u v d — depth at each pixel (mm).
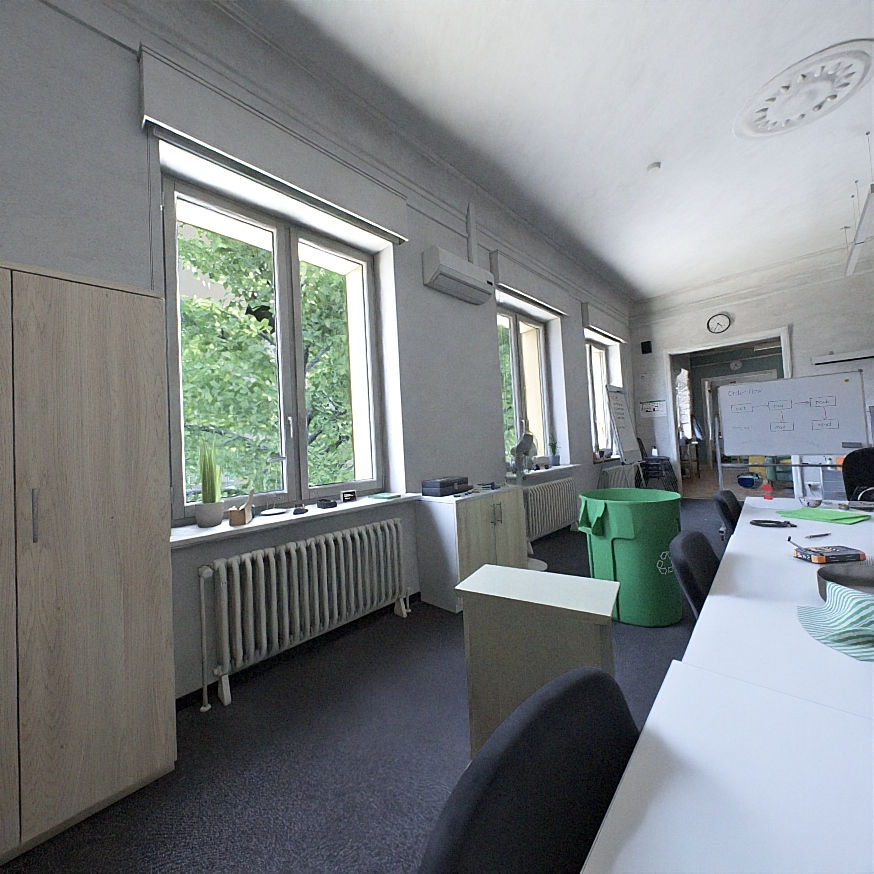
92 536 1280
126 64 1787
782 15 2181
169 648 1412
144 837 1187
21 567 1160
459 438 3361
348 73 2379
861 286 5060
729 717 600
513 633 1251
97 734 1258
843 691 652
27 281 1209
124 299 1383
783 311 5603
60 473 1235
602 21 2160
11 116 1506
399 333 2926
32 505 1158
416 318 3070
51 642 1196
